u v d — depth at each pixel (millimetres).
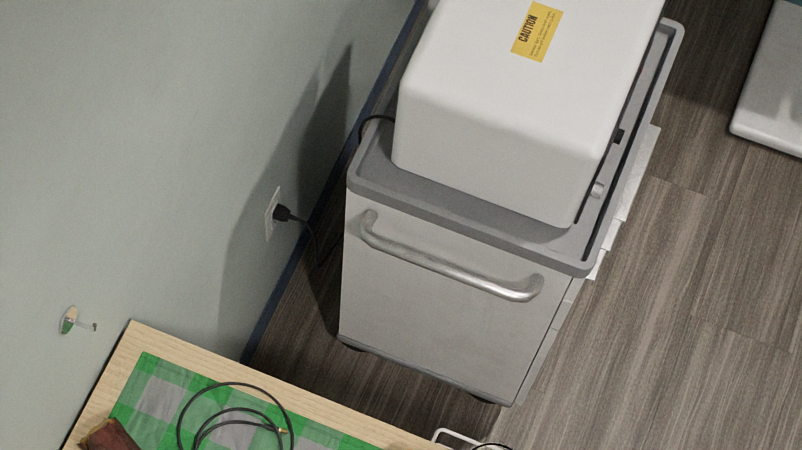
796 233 2804
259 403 1669
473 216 1941
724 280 2760
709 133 2898
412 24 2978
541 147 1725
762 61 2912
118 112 1397
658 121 2908
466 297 2153
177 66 1524
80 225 1420
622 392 2662
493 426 2631
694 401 2656
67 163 1314
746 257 2781
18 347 1384
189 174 1744
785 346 2704
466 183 1896
